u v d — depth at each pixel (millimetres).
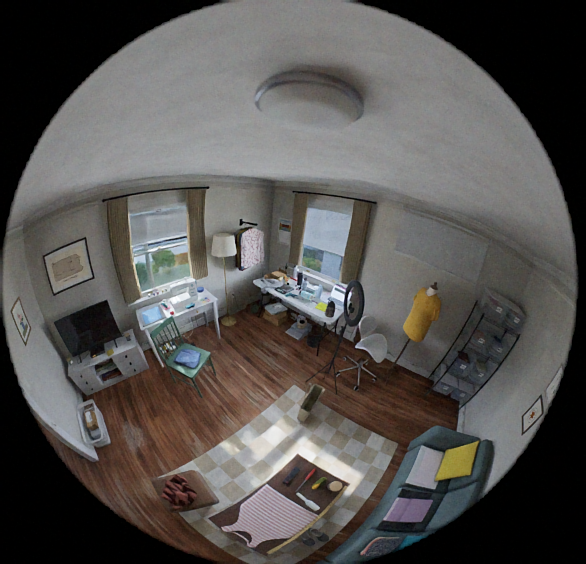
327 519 525
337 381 2199
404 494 461
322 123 351
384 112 294
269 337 2904
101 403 1031
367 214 2183
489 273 1268
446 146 312
